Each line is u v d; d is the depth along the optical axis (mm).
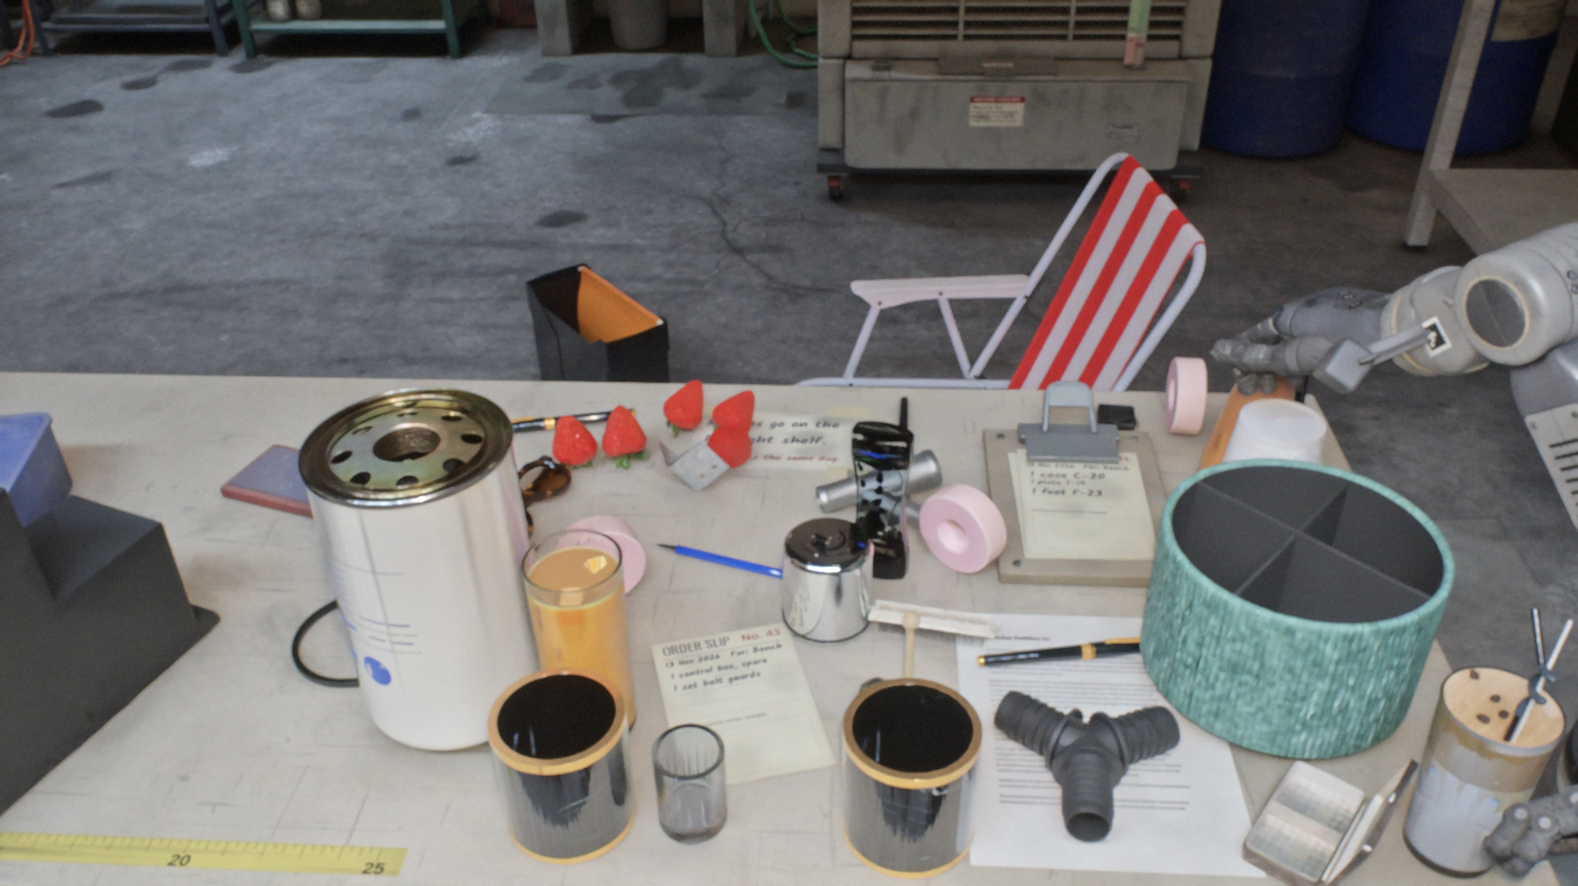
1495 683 779
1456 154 4079
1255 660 832
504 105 4632
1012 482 1145
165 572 962
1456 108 3315
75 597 890
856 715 817
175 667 990
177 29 5110
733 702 946
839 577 957
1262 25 3887
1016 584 1050
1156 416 1249
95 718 929
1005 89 3600
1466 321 751
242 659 995
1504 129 4046
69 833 861
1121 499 1116
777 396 1292
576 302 3013
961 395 1287
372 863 836
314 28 5048
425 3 5303
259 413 1285
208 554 1102
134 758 914
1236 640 834
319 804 877
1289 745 858
